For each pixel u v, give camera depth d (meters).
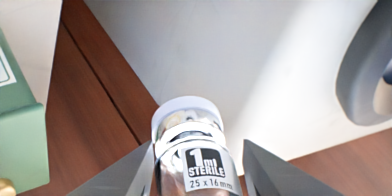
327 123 0.399
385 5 0.278
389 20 0.276
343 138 0.451
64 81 0.550
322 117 0.384
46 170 0.316
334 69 0.328
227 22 0.330
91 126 0.510
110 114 0.531
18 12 0.333
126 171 0.138
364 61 0.298
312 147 0.426
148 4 0.415
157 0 0.401
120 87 0.570
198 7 0.355
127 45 0.463
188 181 0.142
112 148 0.496
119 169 0.140
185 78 0.389
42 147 0.295
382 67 0.304
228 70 0.340
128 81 0.582
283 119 0.349
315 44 0.289
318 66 0.313
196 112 0.165
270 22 0.295
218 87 0.354
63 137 0.489
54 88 0.538
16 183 0.311
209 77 0.361
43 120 0.277
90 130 0.506
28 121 0.271
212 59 0.353
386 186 0.570
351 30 0.297
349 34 0.300
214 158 0.149
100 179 0.133
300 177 0.127
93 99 0.541
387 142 0.638
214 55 0.350
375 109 0.359
